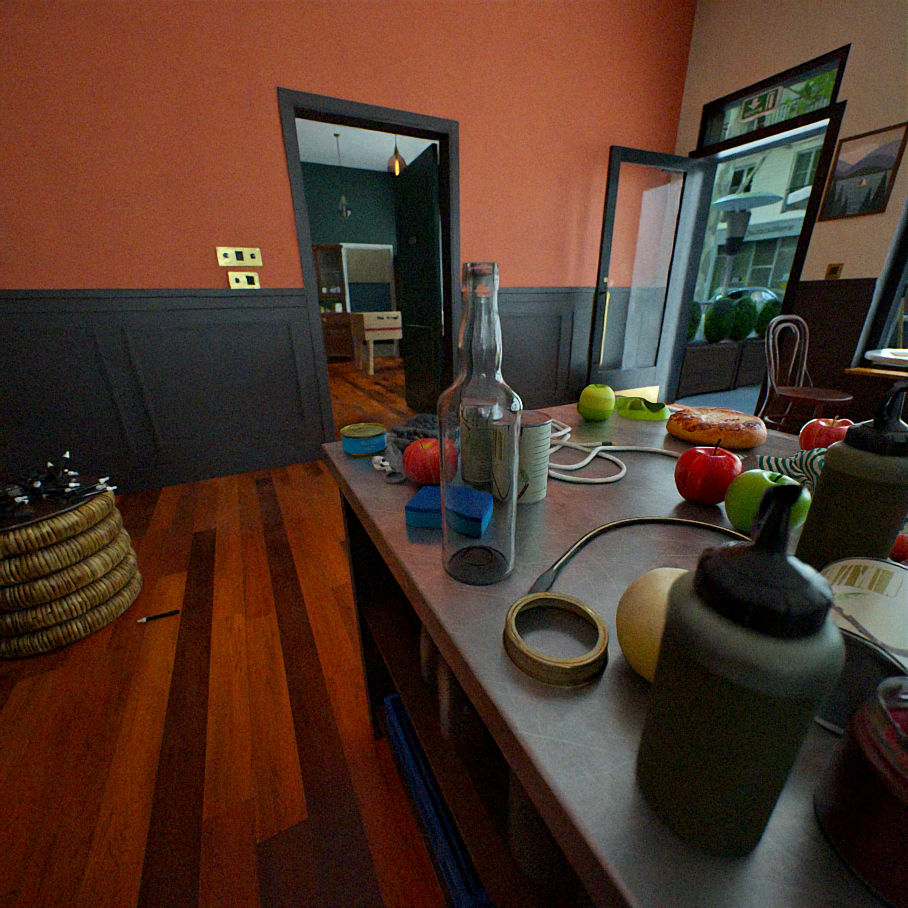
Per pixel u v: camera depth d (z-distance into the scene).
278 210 2.407
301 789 0.959
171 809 0.925
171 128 2.093
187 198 2.206
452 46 2.551
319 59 2.276
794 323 3.042
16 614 1.273
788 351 3.107
